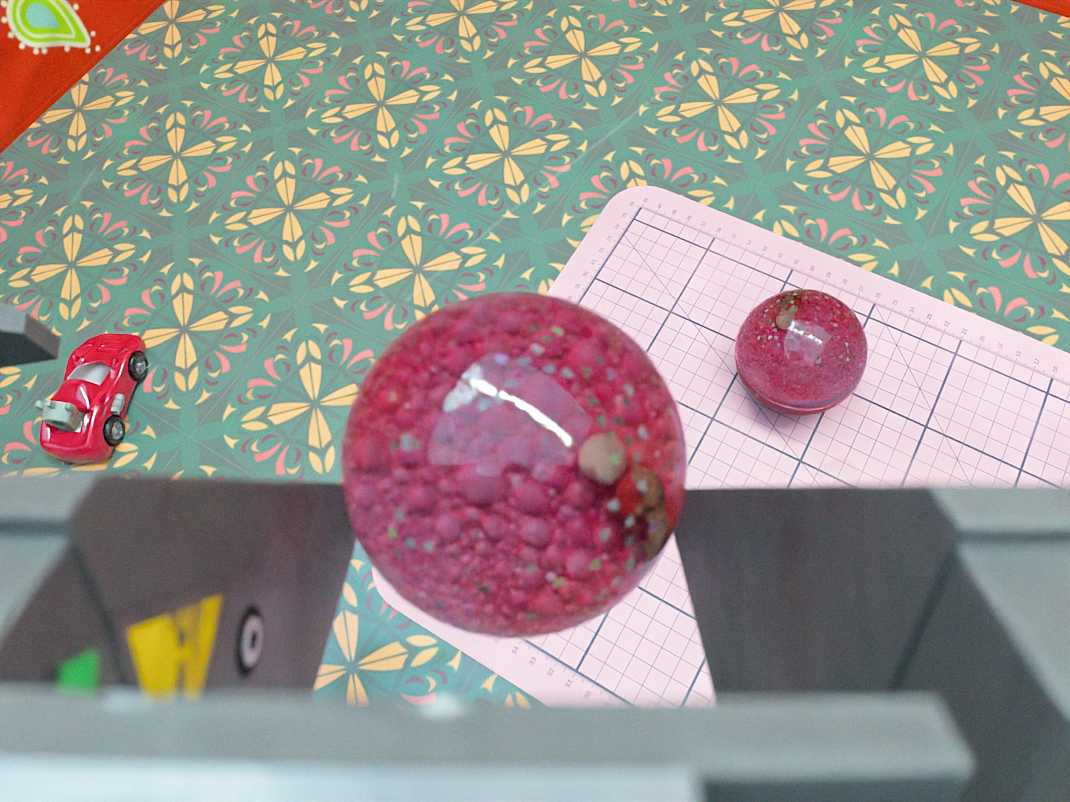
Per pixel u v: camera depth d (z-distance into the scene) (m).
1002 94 0.490
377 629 0.373
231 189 0.505
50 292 0.480
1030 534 0.052
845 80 0.505
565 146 0.498
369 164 0.505
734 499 0.107
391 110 0.525
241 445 0.422
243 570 0.085
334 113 0.528
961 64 0.504
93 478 0.054
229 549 0.081
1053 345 0.410
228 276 0.474
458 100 0.524
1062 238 0.439
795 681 0.082
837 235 0.452
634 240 0.459
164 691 0.065
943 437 0.390
